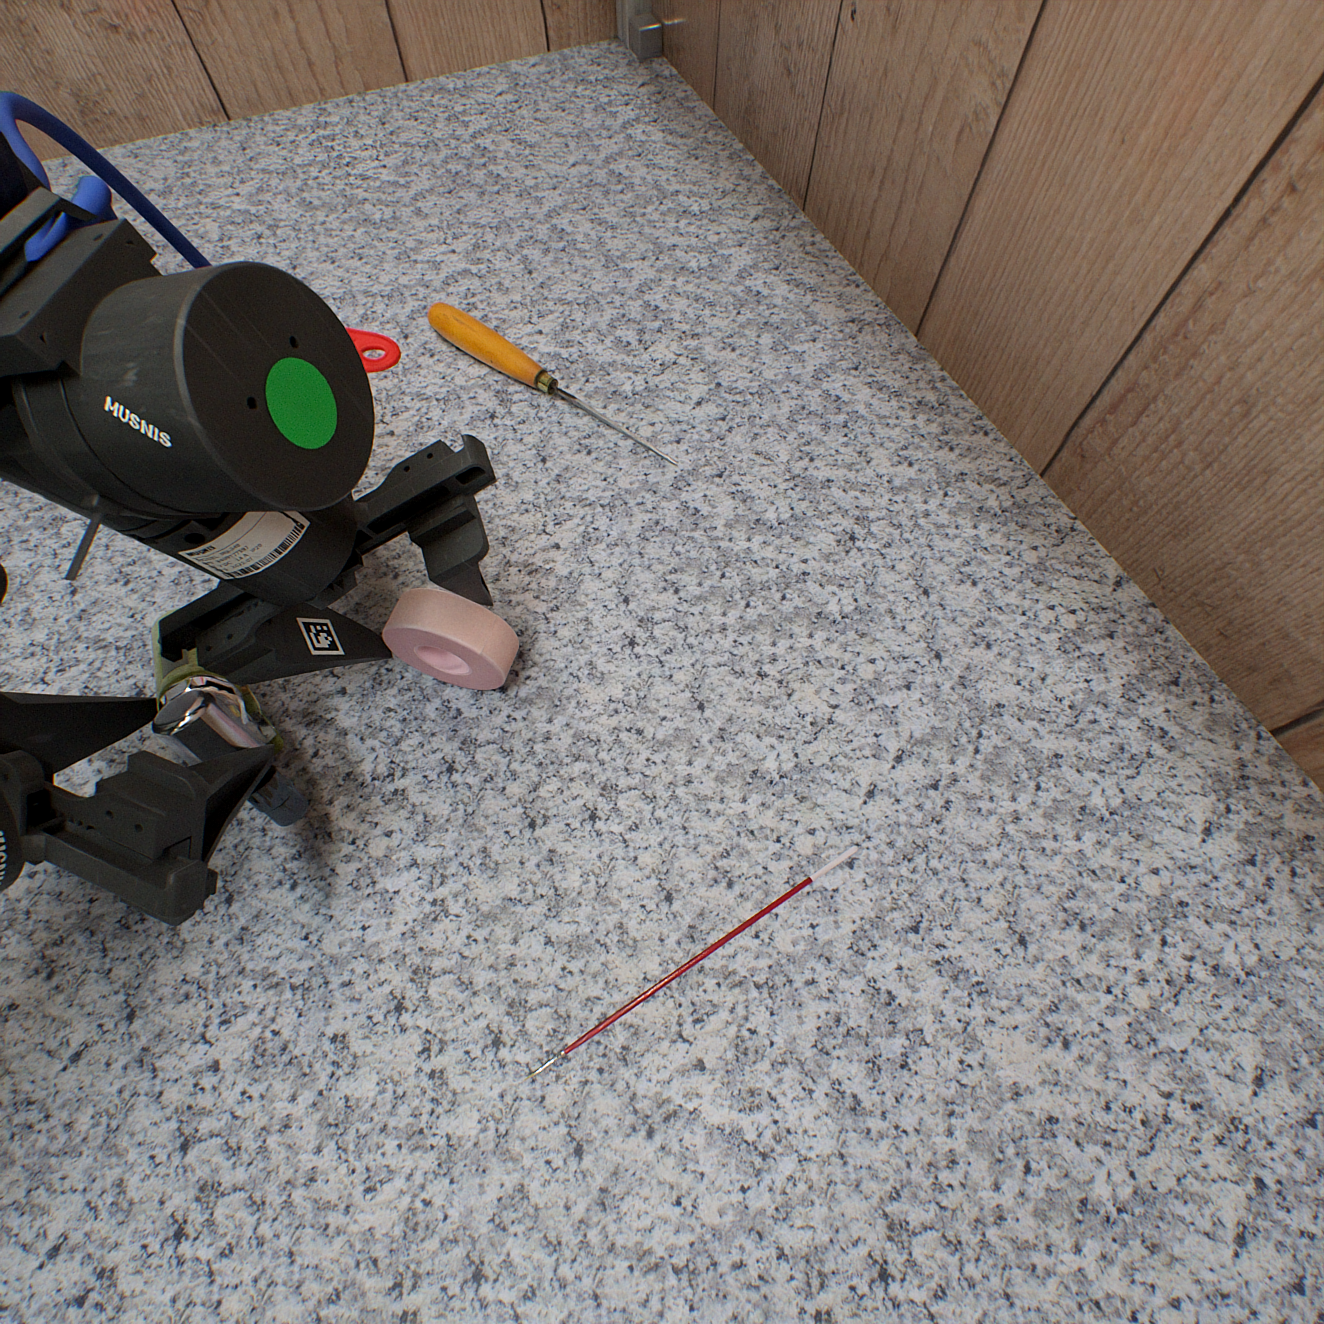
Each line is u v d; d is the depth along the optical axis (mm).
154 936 347
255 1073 320
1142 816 370
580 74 724
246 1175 303
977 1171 301
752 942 343
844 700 402
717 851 363
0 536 460
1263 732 390
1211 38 301
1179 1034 324
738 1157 304
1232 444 353
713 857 362
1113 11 332
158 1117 313
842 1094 314
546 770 384
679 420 502
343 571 294
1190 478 379
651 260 585
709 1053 322
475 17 698
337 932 347
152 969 340
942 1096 313
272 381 178
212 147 668
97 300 169
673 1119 310
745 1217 294
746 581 439
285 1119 312
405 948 344
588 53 744
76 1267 289
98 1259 290
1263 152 298
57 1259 290
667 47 726
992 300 459
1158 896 351
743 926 344
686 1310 281
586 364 529
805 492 471
